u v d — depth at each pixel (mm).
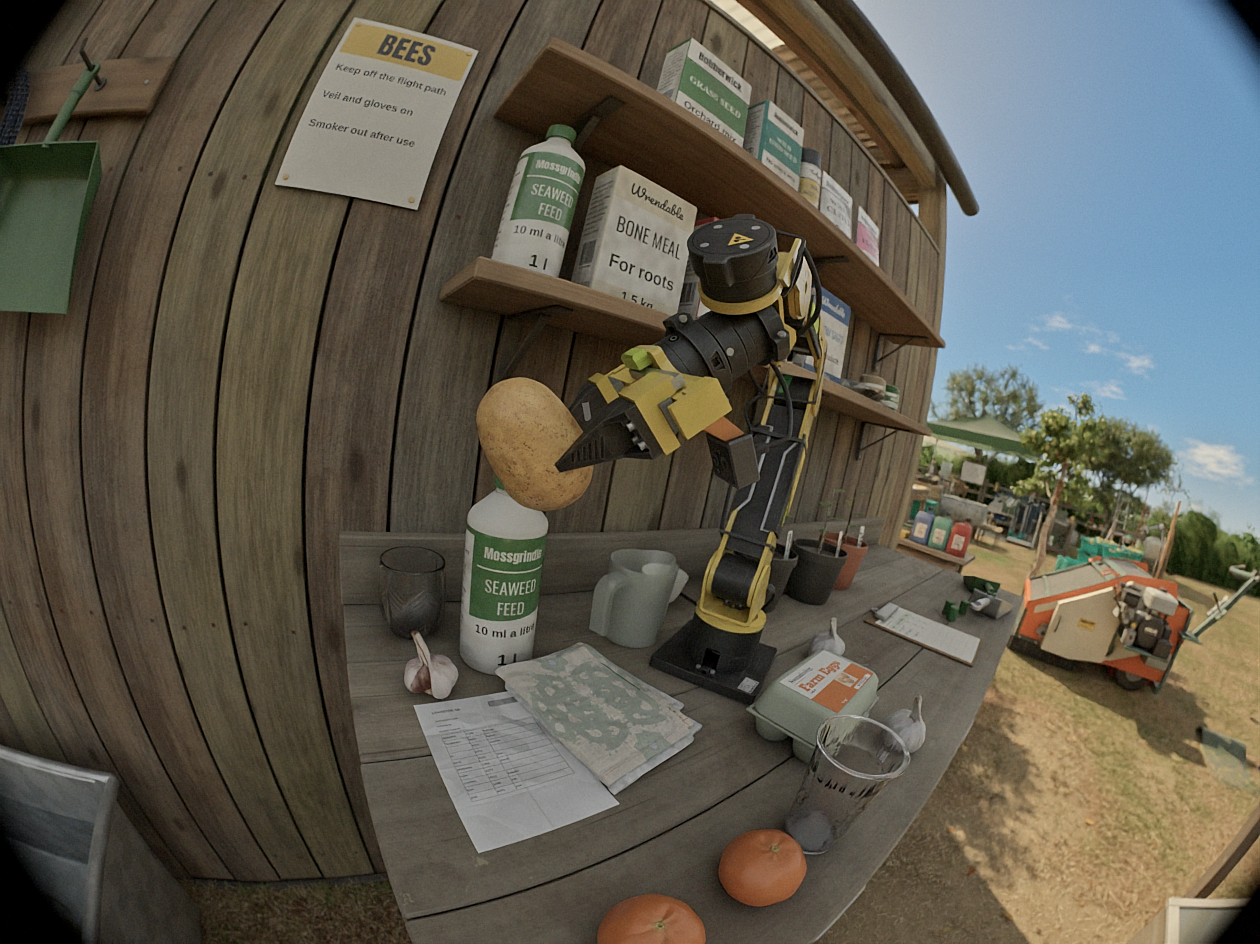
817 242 765
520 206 447
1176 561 6726
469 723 352
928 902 672
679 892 212
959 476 12766
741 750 385
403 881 171
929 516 2349
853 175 1062
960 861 792
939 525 2288
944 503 7379
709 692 486
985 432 9207
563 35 508
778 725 386
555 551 661
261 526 449
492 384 620
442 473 601
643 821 280
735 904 203
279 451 452
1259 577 827
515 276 405
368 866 597
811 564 800
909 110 1138
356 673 365
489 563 416
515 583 426
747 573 497
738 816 294
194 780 361
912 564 1242
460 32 419
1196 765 675
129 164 199
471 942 143
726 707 459
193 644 385
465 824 238
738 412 950
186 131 241
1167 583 1518
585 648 499
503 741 341
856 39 884
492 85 482
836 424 1222
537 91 430
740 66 733
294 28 271
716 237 274
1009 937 438
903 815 284
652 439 261
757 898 189
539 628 565
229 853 382
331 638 531
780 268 300
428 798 251
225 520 414
